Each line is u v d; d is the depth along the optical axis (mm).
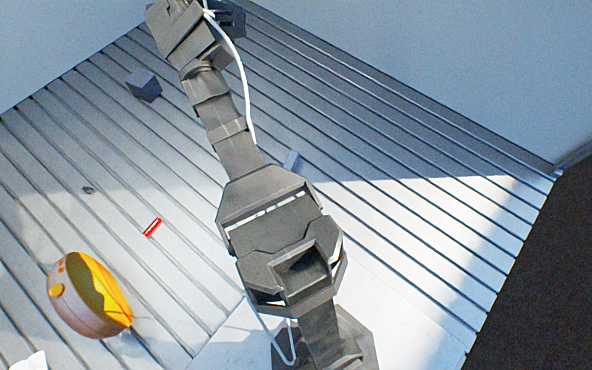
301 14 981
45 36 849
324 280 262
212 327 626
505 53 674
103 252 696
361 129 840
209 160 800
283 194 303
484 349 1365
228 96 338
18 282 675
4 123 874
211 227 720
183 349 609
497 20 639
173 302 647
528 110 730
